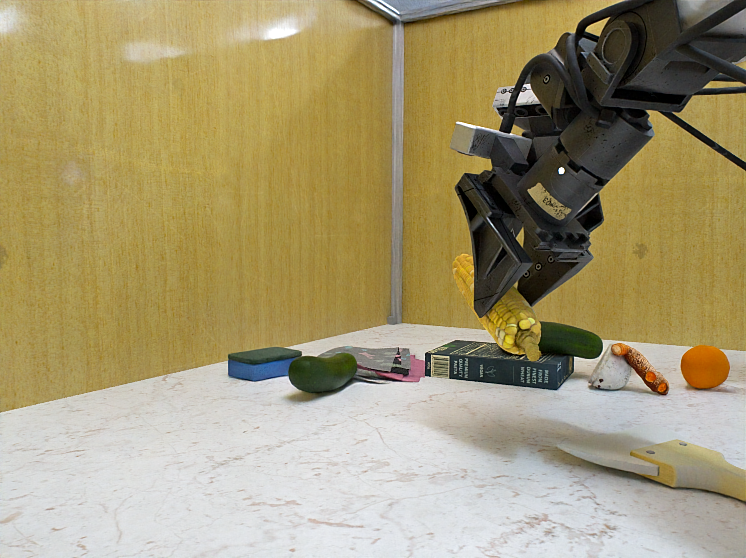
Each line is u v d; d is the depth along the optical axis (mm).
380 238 1465
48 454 599
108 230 853
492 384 892
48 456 593
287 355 942
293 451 610
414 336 1322
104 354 855
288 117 1166
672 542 431
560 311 1333
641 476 550
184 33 951
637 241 1249
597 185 531
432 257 1477
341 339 1279
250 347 1102
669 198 1216
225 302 1046
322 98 1253
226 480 537
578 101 494
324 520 462
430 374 939
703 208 1187
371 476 547
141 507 483
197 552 414
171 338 952
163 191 929
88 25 817
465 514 473
